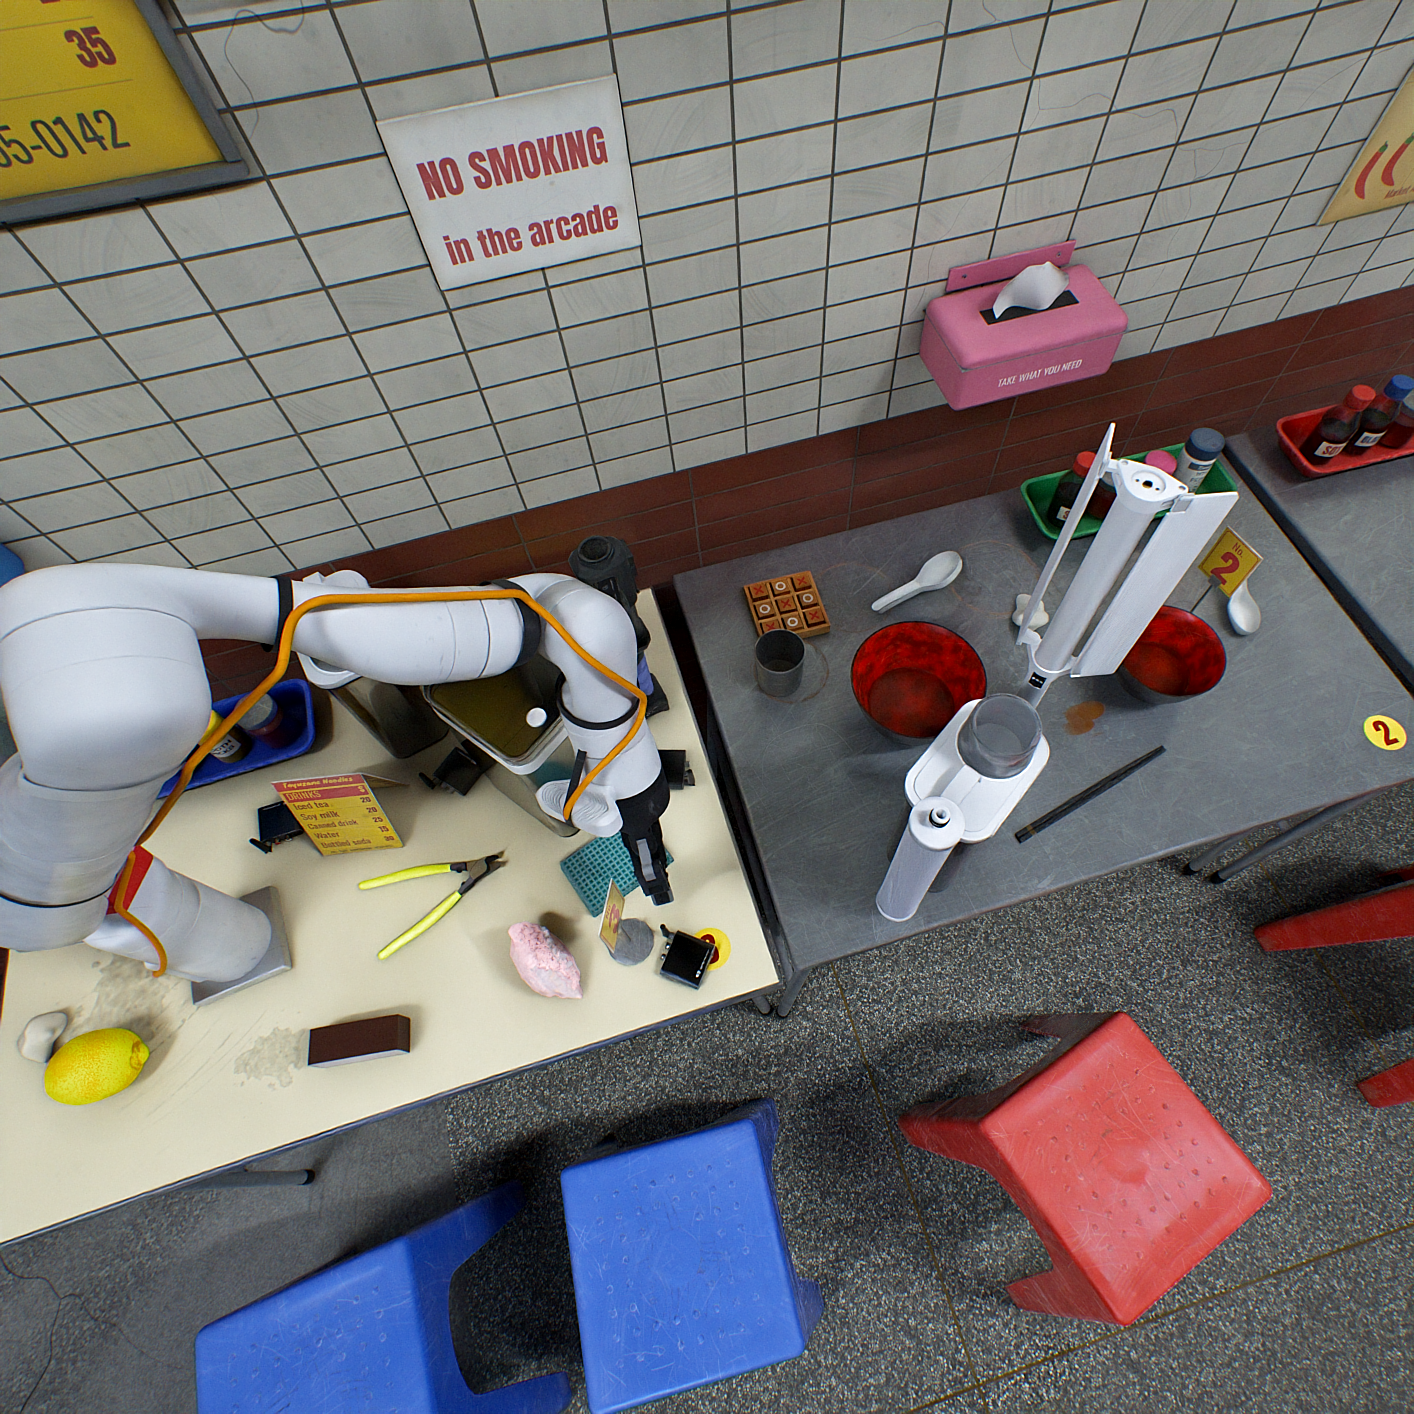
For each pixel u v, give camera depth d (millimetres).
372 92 658
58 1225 888
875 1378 1361
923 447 1216
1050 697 1134
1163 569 830
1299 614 1178
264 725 1085
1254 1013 1596
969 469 1291
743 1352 1017
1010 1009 1619
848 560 1255
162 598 473
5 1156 921
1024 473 1341
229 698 1140
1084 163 895
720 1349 1021
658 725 1138
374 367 856
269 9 600
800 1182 1496
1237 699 1120
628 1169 1115
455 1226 1225
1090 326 949
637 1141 1538
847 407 1103
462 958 1001
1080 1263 1048
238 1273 1467
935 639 1101
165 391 813
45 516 892
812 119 773
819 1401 1350
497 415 952
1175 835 1035
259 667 1200
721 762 1595
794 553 1265
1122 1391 1341
